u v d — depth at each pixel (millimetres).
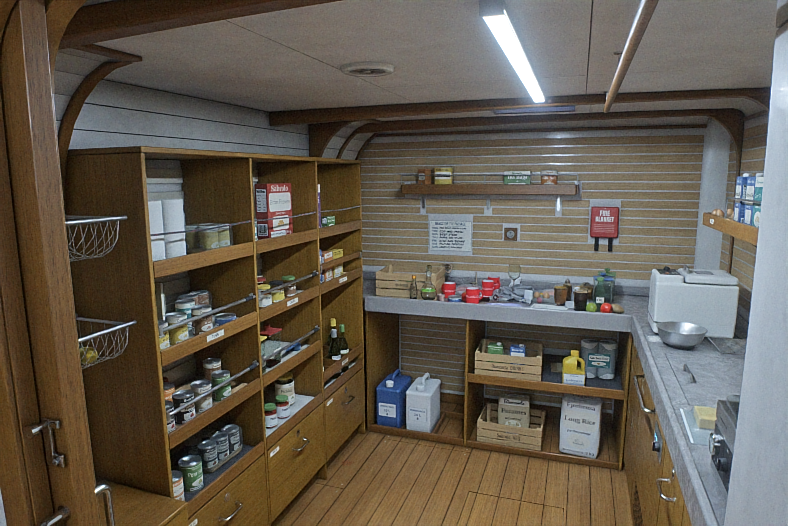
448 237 3802
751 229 1671
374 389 3599
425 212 3836
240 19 1200
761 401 891
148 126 2090
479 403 3740
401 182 3690
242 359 2316
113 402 1816
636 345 2573
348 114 2742
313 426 2800
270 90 2192
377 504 2749
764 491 847
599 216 3402
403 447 3338
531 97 2431
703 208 3229
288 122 2865
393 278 3403
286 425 2529
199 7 980
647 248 3372
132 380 1768
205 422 1959
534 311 3013
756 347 933
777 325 840
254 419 2346
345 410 3193
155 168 2138
